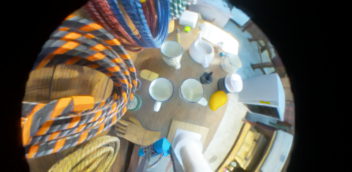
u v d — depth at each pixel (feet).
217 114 1.197
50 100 0.231
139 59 1.167
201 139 1.264
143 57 1.152
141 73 1.217
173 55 1.049
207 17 0.610
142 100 1.313
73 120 0.187
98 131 0.354
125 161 3.457
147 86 1.256
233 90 0.799
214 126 1.245
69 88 0.398
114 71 0.301
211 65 1.031
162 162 2.868
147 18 0.297
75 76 0.406
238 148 3.213
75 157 0.241
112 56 0.241
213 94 1.056
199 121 1.266
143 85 1.260
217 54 0.948
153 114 1.338
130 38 0.312
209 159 4.147
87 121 0.260
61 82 0.288
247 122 2.862
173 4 0.168
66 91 0.377
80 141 0.241
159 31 0.396
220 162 4.104
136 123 1.335
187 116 1.276
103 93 0.900
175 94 1.230
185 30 0.886
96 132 0.339
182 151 0.959
